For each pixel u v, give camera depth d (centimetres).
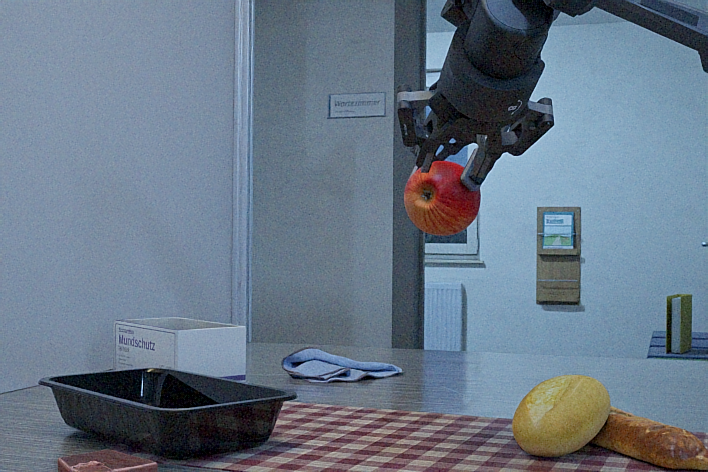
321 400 119.4
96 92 141.2
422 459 86.8
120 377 105.6
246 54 184.7
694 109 640.0
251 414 88.1
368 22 332.2
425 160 86.9
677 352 496.4
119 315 147.7
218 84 179.4
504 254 679.7
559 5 68.4
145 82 154.4
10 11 122.3
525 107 79.6
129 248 150.3
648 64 649.6
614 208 656.1
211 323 137.5
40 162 128.7
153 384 107.5
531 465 84.7
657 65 647.7
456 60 73.6
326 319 336.3
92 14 139.9
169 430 83.4
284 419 105.6
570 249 658.4
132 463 74.1
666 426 86.1
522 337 675.3
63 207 133.7
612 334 656.0
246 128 184.6
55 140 131.8
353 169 333.6
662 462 82.6
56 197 132.2
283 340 341.4
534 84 74.2
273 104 343.2
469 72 73.2
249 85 185.3
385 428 101.1
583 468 83.6
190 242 169.4
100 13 141.9
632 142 652.6
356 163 333.3
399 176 327.1
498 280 680.9
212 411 84.9
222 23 180.7
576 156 664.4
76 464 73.5
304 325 338.9
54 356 131.9
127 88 149.3
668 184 645.1
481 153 87.3
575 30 665.1
